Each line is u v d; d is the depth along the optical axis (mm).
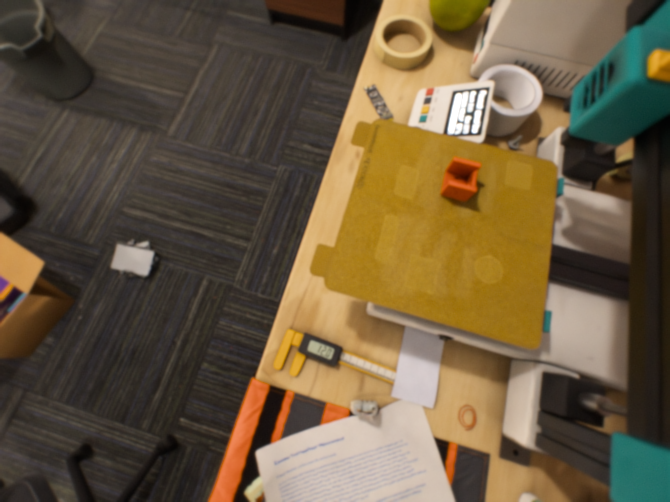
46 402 1108
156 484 1040
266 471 350
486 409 383
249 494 344
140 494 1031
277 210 1323
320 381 391
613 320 354
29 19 1348
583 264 354
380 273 327
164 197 1337
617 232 384
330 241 443
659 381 191
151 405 1107
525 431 324
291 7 1478
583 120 259
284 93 1495
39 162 1381
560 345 346
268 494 347
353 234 339
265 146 1411
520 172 362
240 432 371
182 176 1366
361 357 395
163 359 1151
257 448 368
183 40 1585
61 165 1377
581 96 269
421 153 369
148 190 1345
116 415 1097
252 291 1224
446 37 553
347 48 1577
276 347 402
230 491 354
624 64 228
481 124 401
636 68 218
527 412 329
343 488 357
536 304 319
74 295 1216
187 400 1115
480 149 371
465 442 373
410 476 361
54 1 1655
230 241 1282
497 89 506
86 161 1384
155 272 1244
